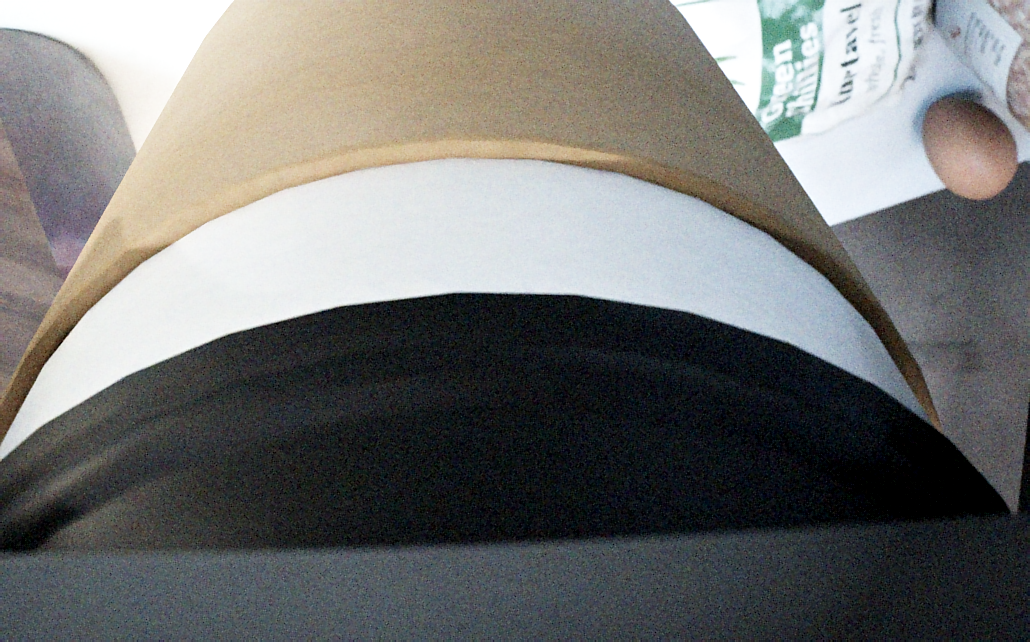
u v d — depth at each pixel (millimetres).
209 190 108
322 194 103
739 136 119
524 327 83
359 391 82
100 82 567
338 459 81
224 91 128
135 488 85
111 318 103
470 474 78
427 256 92
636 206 99
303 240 98
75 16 564
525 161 104
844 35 768
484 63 116
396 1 131
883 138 871
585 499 77
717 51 751
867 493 82
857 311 107
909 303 954
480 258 91
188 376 86
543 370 82
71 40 569
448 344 83
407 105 110
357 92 114
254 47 134
